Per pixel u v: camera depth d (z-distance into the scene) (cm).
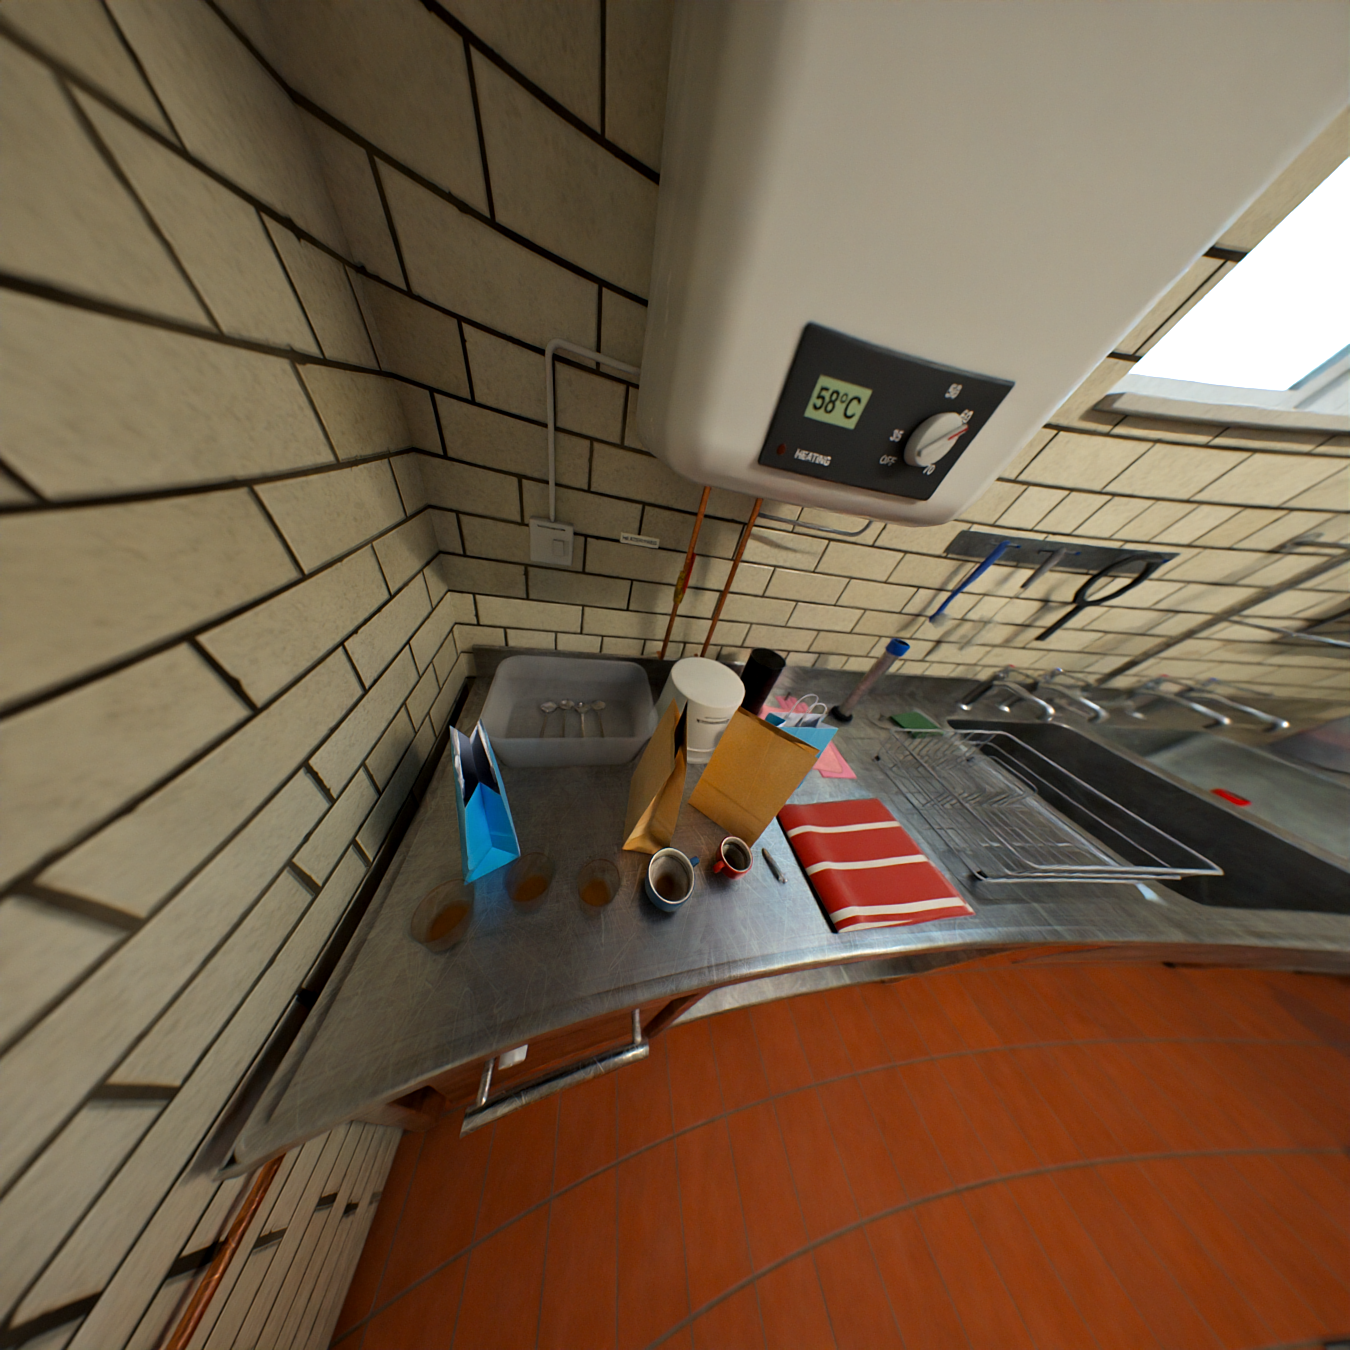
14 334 23.0
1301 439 90.3
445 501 63.1
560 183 46.1
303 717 38.0
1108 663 137.8
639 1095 99.1
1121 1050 139.5
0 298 22.9
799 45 23.7
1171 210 31.8
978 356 33.9
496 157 44.8
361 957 45.4
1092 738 130.8
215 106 34.7
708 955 51.6
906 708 121.6
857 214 27.2
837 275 28.5
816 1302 89.8
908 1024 124.7
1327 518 106.8
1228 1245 117.1
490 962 46.5
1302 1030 165.2
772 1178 96.8
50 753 23.7
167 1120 35.0
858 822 75.9
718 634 94.9
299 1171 54.5
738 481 37.2
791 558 83.4
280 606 34.7
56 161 25.7
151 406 27.0
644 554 75.8
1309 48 29.4
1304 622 136.1
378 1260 83.0
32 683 22.8
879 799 83.6
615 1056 65.0
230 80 36.4
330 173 44.5
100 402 25.1
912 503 42.1
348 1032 41.5
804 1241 93.3
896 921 61.6
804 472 36.5
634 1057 65.6
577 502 66.6
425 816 58.5
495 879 53.3
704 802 68.3
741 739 58.6
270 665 34.1
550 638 85.7
